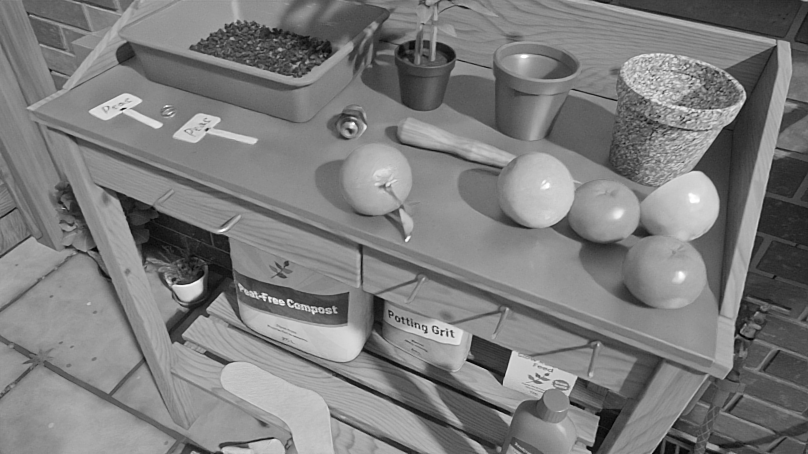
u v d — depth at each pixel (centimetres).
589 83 86.3
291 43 94.6
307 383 119.4
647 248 54.2
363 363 123.6
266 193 66.5
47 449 130.2
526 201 59.3
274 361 123.0
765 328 102.4
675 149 65.7
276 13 96.4
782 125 81.1
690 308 56.4
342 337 116.5
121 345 151.8
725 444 124.5
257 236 75.3
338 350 119.2
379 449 109.6
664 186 59.2
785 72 67.2
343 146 74.2
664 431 62.1
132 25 80.8
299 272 108.0
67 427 134.3
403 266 66.3
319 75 72.8
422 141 72.7
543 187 58.7
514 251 61.3
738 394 114.8
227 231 72.7
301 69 86.3
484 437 113.0
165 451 131.3
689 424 125.7
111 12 127.9
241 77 75.3
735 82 66.5
